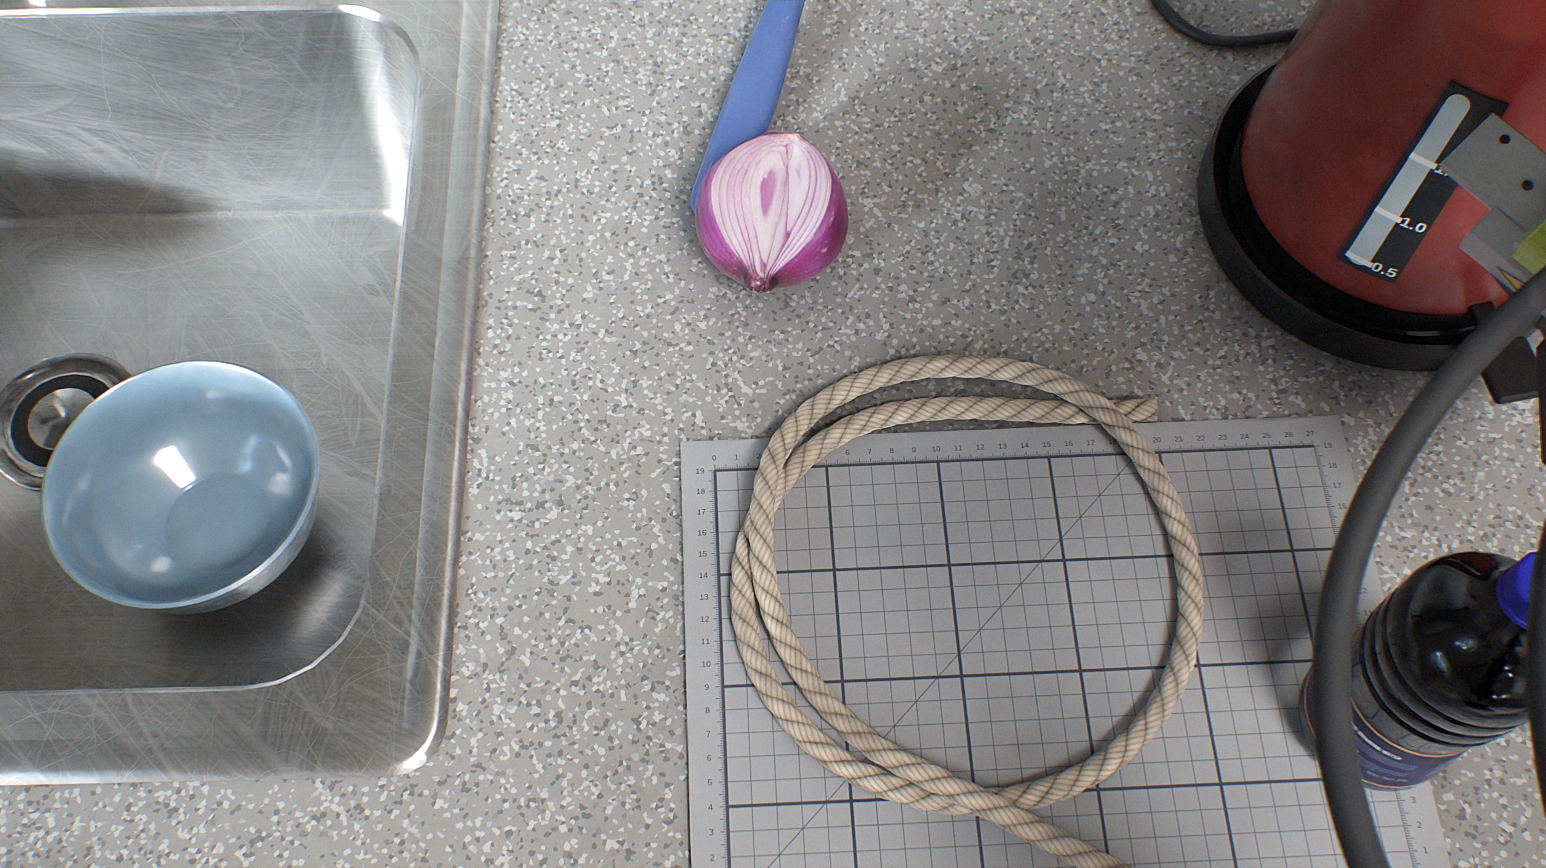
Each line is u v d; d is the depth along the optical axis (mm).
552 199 743
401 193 925
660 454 680
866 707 624
